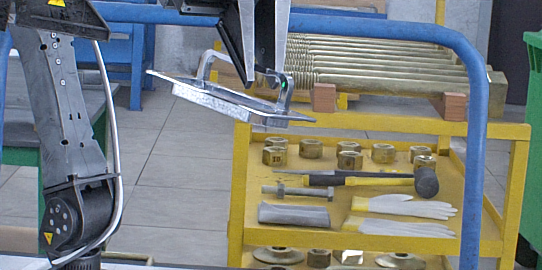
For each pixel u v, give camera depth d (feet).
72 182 3.542
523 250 10.923
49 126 3.598
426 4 19.578
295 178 8.203
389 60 7.417
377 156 8.923
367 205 7.499
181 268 4.581
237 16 2.904
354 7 19.199
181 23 4.657
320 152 8.926
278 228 6.908
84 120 3.670
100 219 3.606
